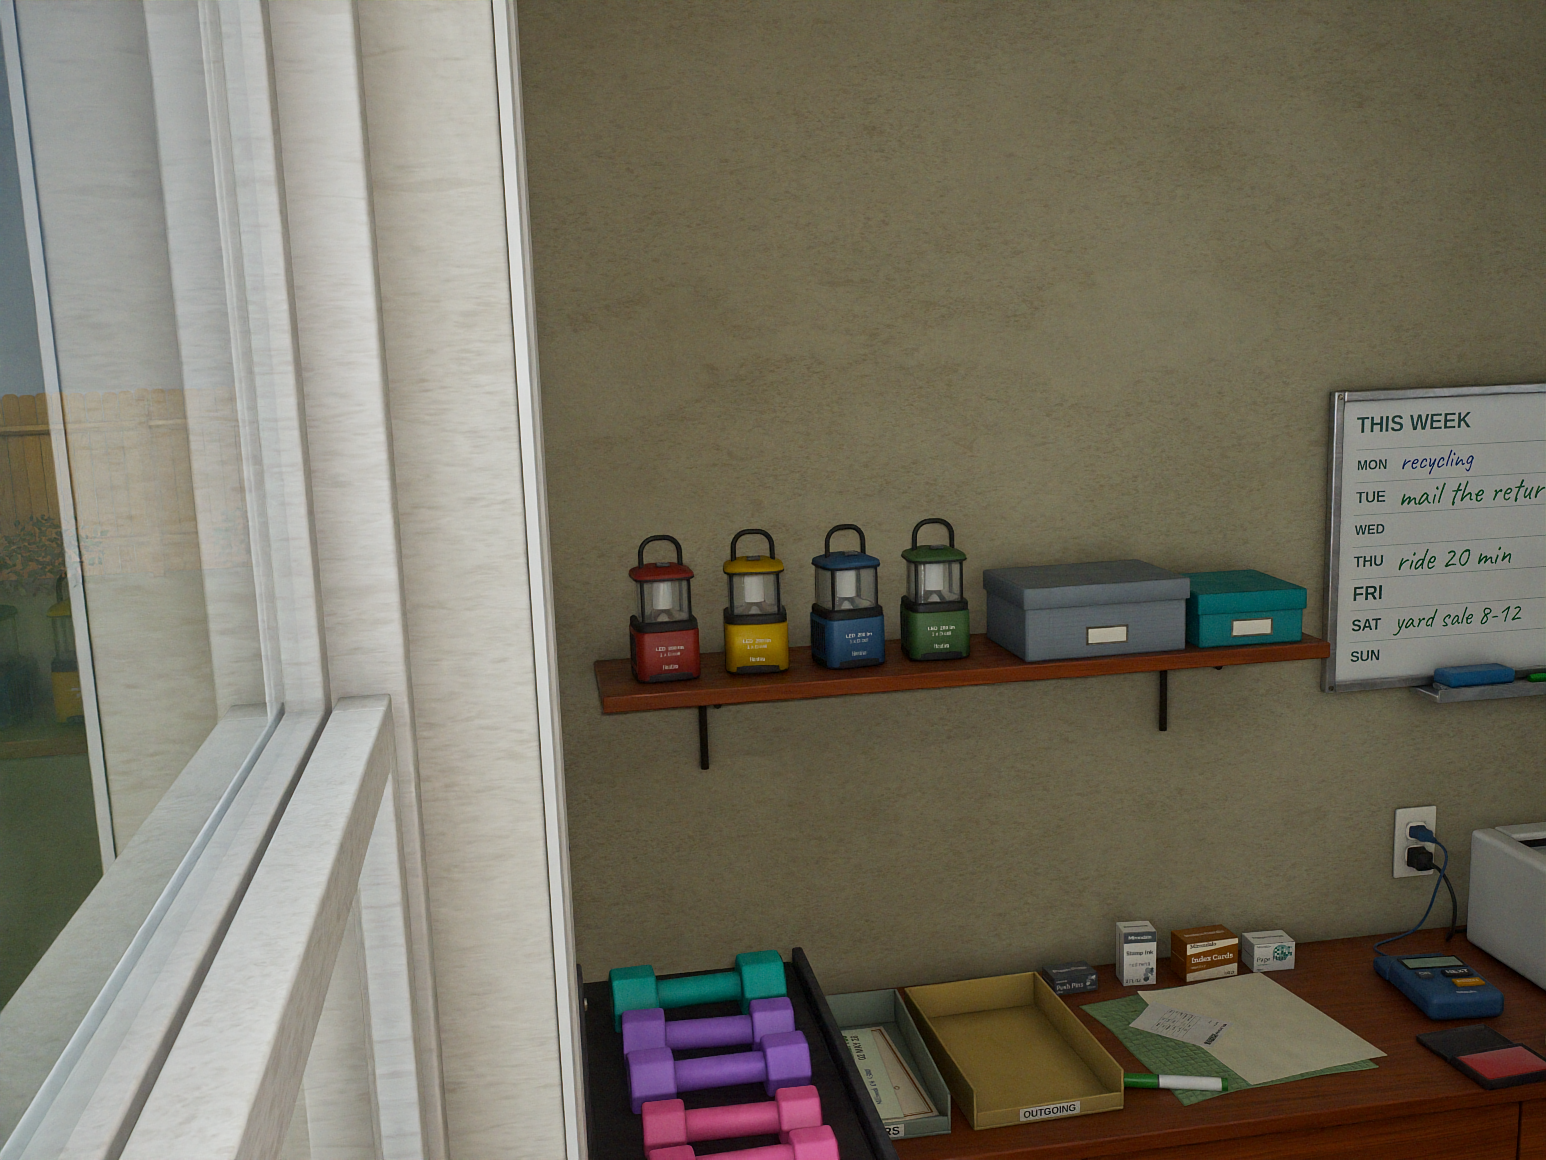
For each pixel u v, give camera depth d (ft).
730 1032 4.573
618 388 6.692
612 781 6.997
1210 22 6.866
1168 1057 6.620
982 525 7.093
